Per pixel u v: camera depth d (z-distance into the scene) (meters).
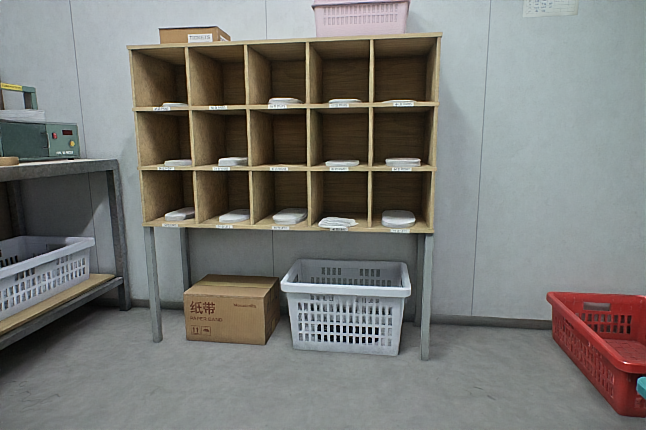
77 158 2.058
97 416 1.301
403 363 1.598
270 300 1.810
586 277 1.811
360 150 1.840
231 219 1.663
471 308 1.908
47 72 2.000
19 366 1.595
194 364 1.601
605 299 1.752
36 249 2.036
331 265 1.940
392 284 1.909
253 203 1.604
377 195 1.865
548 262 1.823
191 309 1.762
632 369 1.223
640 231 1.746
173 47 1.533
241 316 1.735
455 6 1.695
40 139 1.721
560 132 1.722
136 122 1.606
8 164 1.446
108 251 2.126
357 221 1.674
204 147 1.686
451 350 1.694
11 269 1.541
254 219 1.621
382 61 1.760
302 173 1.896
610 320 1.829
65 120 2.031
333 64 1.791
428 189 1.583
